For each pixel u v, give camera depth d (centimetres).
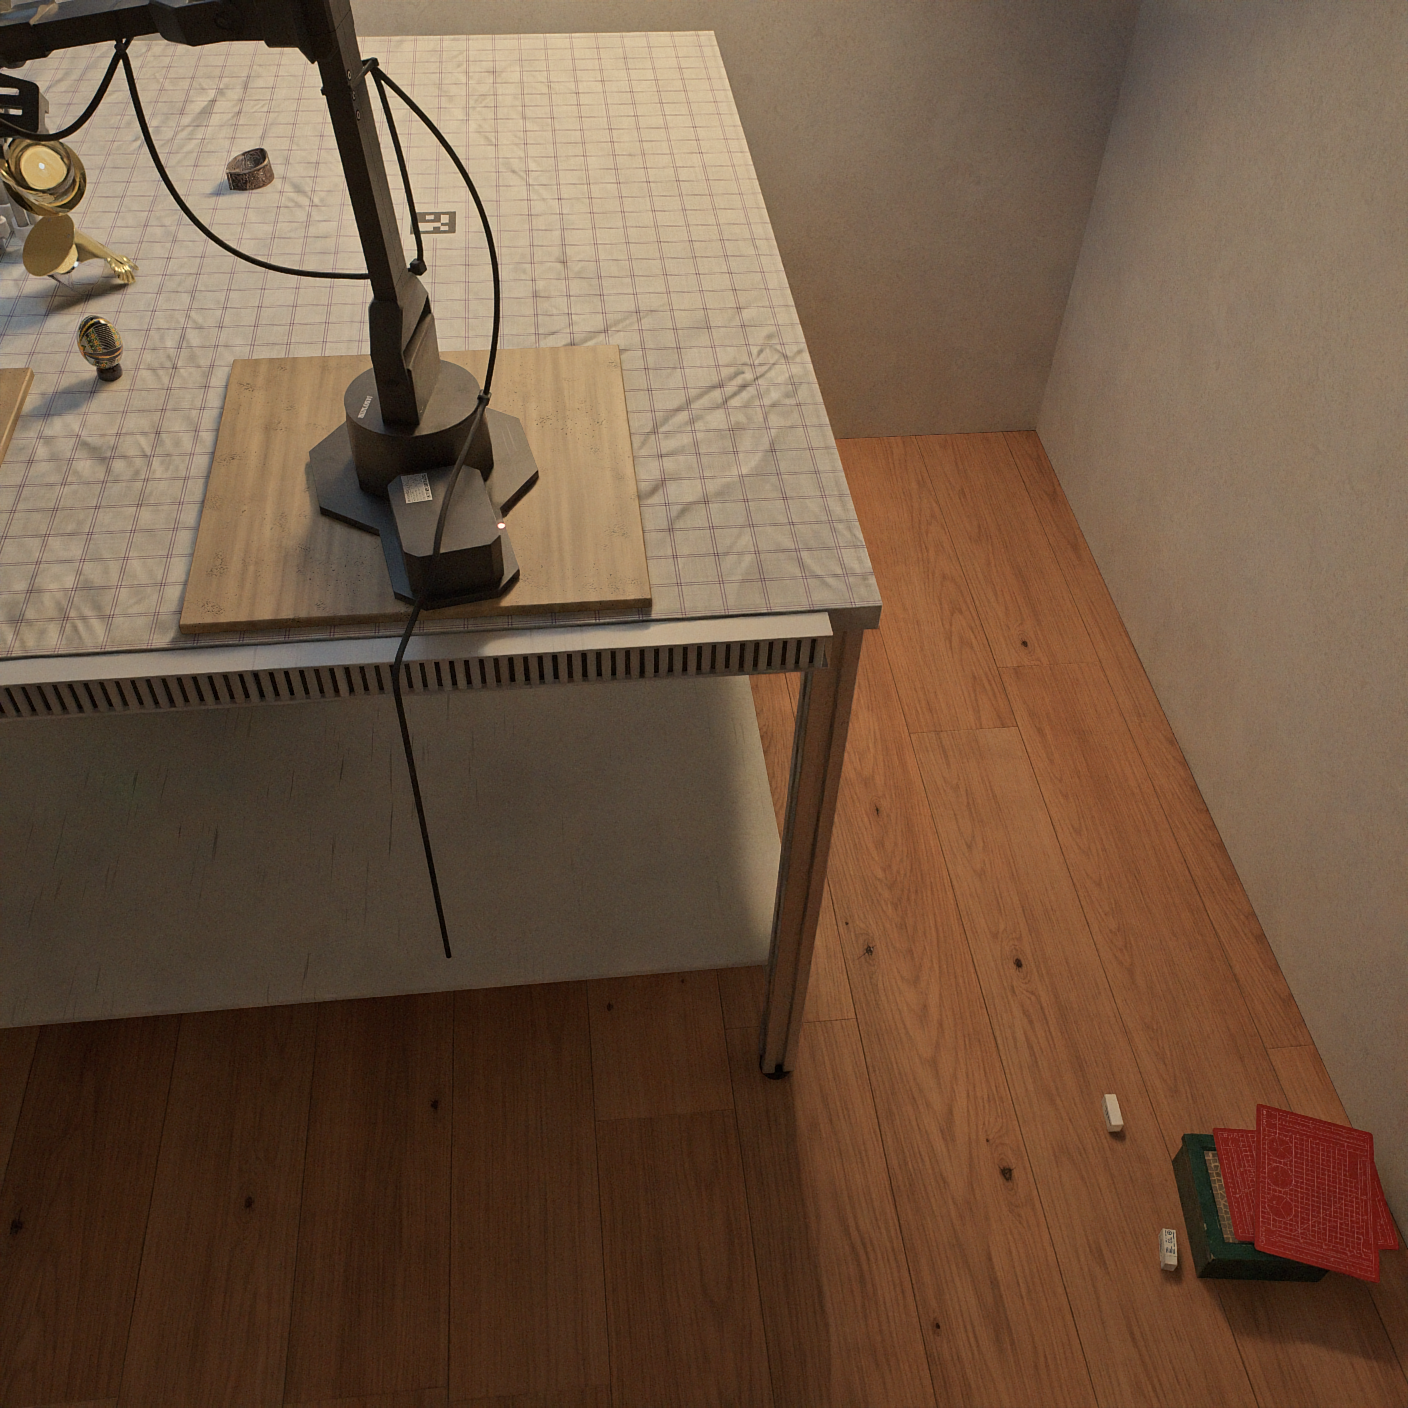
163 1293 166.1
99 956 170.7
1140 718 234.8
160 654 115.8
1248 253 198.2
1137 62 230.8
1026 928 205.2
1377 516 170.9
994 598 254.4
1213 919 207.2
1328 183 177.1
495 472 129.8
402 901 177.4
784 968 166.6
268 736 195.9
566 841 184.7
